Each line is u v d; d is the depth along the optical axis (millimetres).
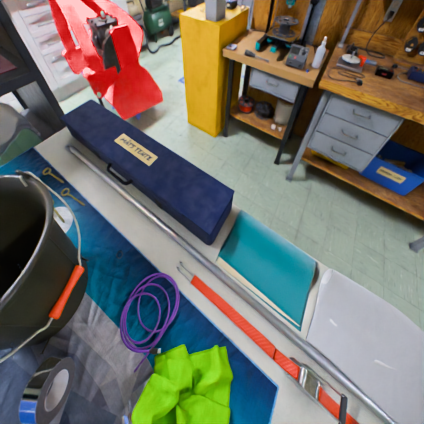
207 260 545
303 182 1762
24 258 513
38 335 406
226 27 1478
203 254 577
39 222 481
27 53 737
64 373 398
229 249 584
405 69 1219
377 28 1333
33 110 1348
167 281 532
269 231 597
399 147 1456
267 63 1377
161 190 600
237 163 1878
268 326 480
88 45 1456
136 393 407
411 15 1216
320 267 563
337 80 1122
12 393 403
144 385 414
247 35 1686
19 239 486
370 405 391
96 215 641
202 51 1590
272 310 499
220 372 403
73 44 1723
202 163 1867
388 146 1496
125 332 465
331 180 1783
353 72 1182
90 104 853
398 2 1193
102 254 569
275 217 1552
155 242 594
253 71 1490
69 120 786
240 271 550
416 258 1389
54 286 389
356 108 1133
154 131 2121
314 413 397
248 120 1881
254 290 524
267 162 1894
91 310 489
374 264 1358
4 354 438
